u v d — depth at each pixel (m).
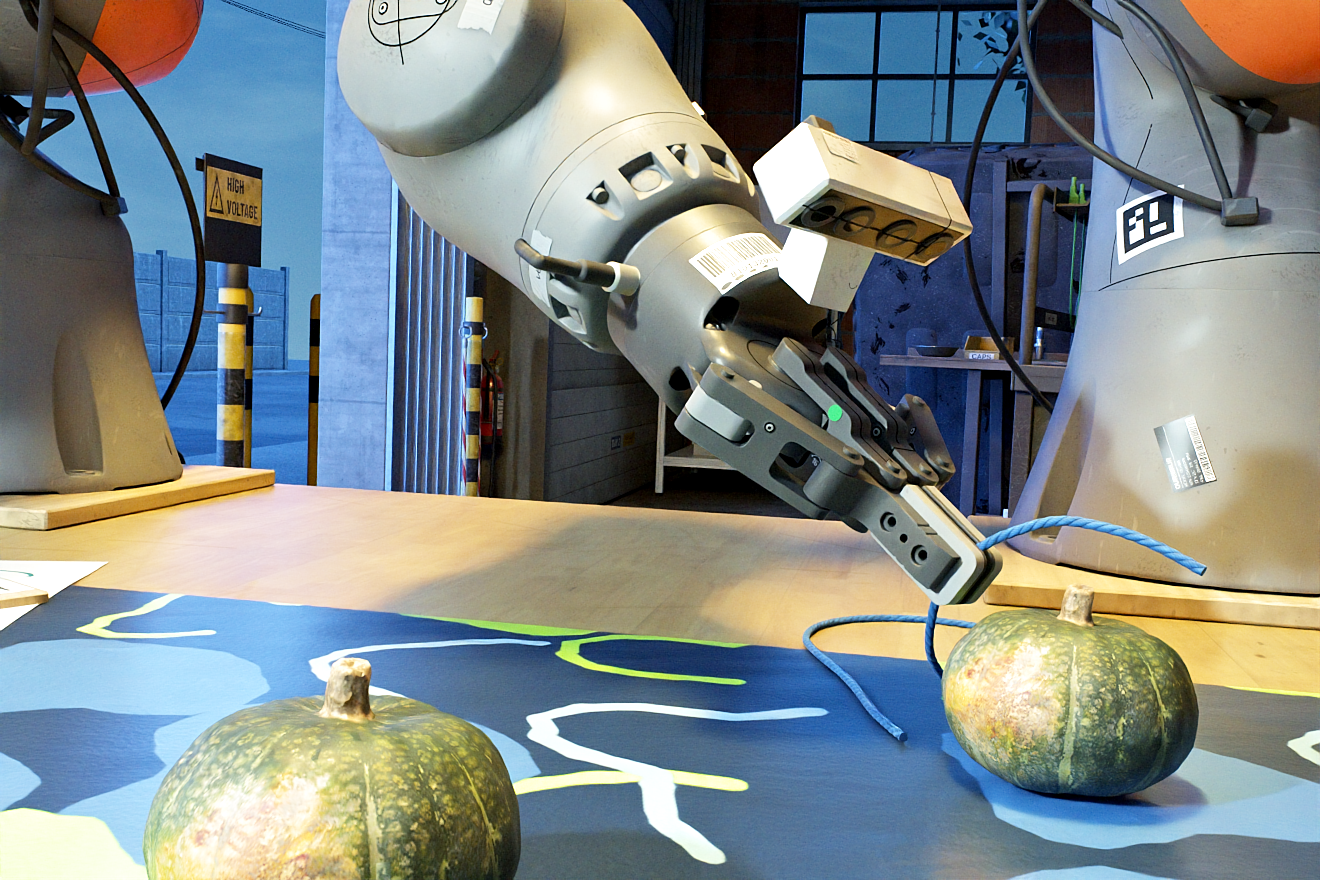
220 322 2.668
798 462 0.445
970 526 0.420
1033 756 0.358
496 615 0.590
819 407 0.440
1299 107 0.760
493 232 0.524
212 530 0.801
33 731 0.394
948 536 0.409
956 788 0.377
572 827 0.335
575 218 0.486
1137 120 0.767
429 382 4.656
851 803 0.361
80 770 0.362
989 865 0.321
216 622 0.549
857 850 0.327
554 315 0.519
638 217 0.481
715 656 0.526
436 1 0.494
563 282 0.500
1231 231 0.688
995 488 4.028
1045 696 0.356
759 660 0.522
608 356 6.831
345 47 0.524
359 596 0.620
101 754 0.376
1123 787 0.359
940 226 0.457
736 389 0.411
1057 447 0.754
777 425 0.411
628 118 0.497
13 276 0.846
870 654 0.544
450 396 4.641
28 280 0.851
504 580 0.676
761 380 0.437
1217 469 0.673
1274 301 0.676
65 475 0.846
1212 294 0.686
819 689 0.482
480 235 0.534
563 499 6.004
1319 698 0.499
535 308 5.576
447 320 4.675
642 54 0.531
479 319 4.079
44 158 0.891
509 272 0.535
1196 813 0.364
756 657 0.527
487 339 5.632
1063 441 0.752
